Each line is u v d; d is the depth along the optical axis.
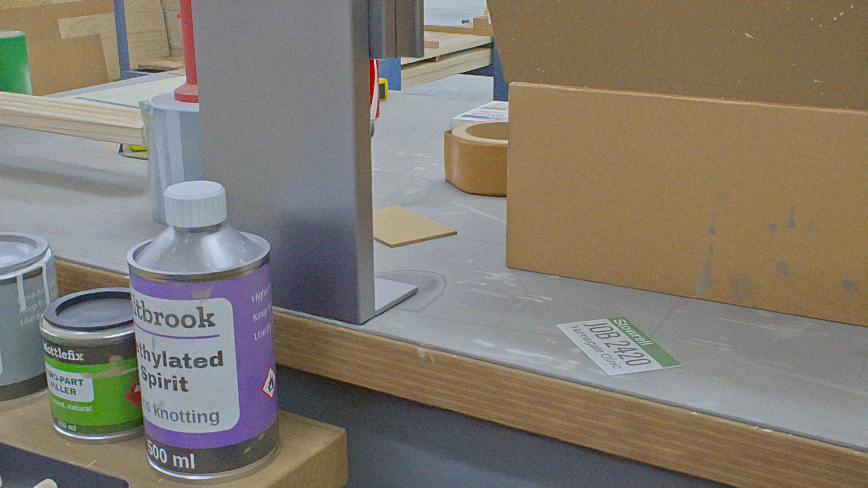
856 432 0.525
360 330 0.655
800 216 0.650
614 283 0.720
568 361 0.606
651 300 0.695
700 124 0.663
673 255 0.695
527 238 0.742
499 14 0.672
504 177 0.924
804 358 0.608
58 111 0.986
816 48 0.596
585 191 0.712
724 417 0.546
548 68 0.689
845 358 0.608
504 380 0.607
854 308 0.650
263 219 0.671
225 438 0.609
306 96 0.628
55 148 1.115
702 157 0.668
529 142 0.721
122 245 0.808
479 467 0.708
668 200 0.686
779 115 0.639
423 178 0.992
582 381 0.583
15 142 1.143
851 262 0.643
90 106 1.011
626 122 0.685
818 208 0.644
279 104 0.640
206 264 0.585
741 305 0.683
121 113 0.970
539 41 0.675
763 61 0.617
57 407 0.663
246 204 0.675
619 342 0.628
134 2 6.139
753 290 0.676
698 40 0.625
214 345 0.591
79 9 5.798
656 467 0.639
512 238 0.747
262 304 0.608
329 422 0.767
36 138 1.161
